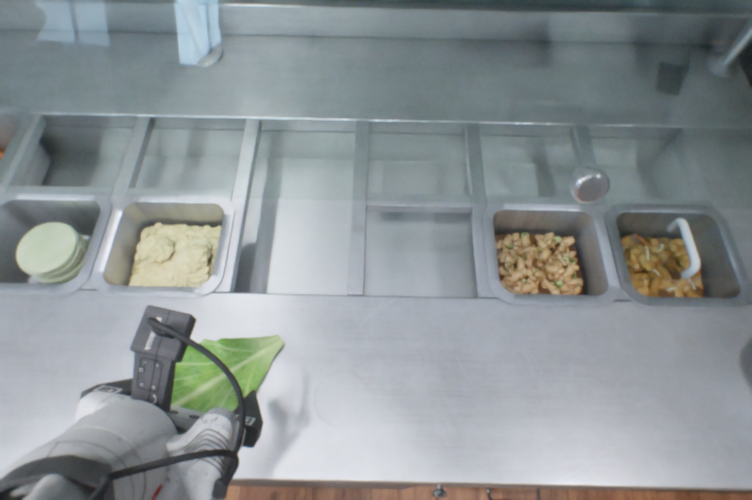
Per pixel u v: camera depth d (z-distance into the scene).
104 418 0.311
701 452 0.547
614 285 0.640
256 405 0.481
